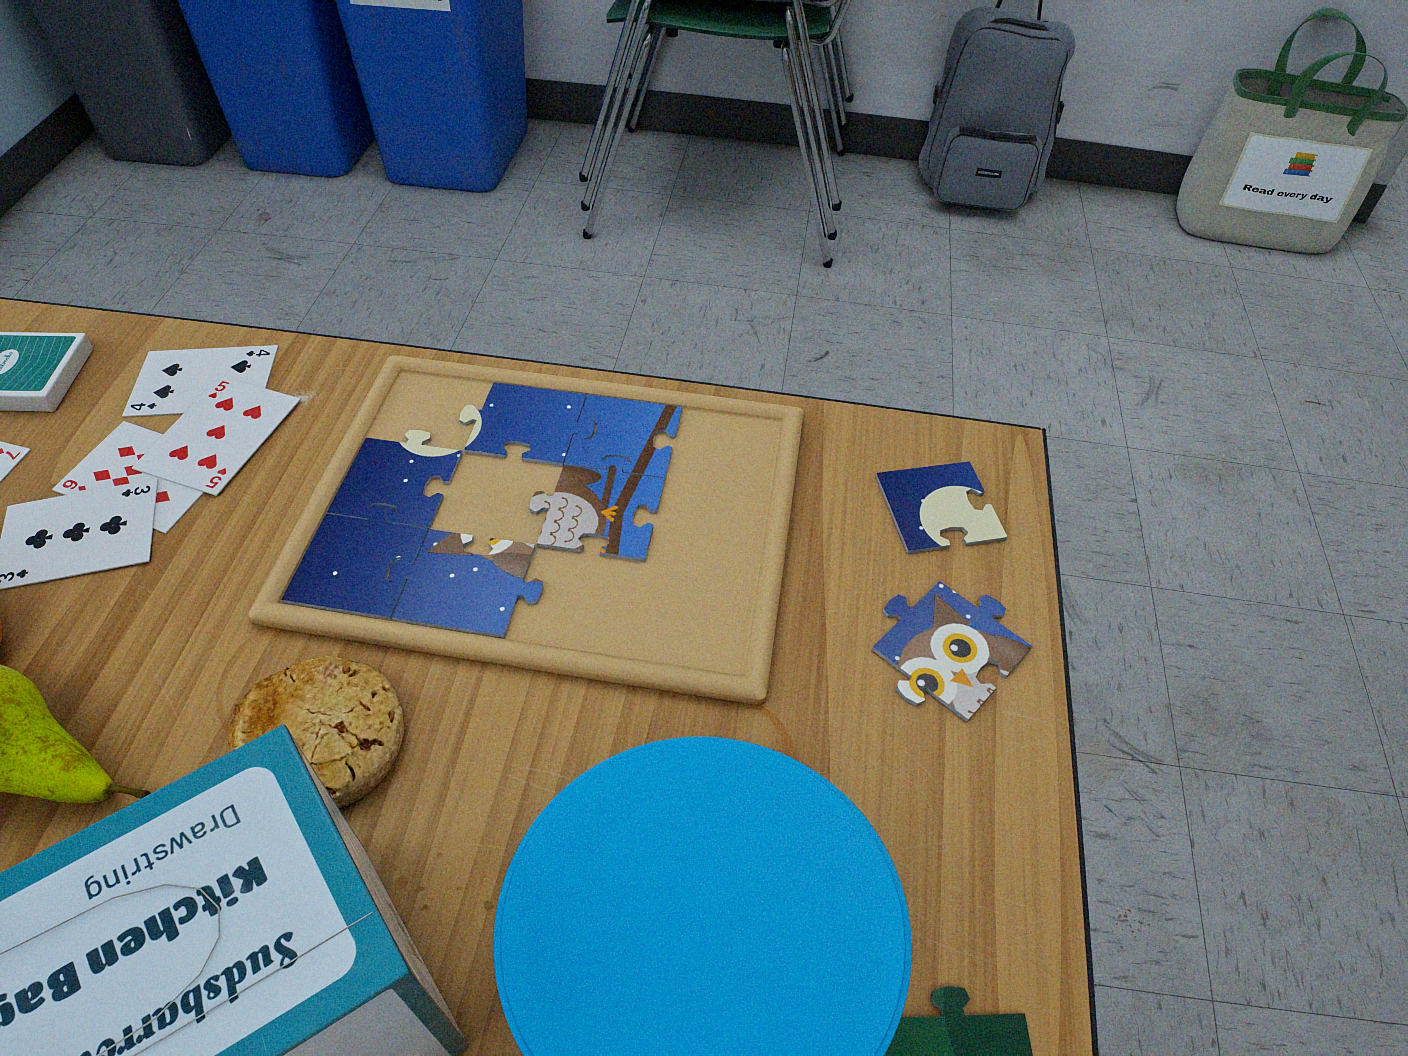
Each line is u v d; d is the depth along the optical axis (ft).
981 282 6.408
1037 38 6.117
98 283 6.132
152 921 0.986
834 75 6.886
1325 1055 3.462
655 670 1.598
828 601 1.742
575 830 1.186
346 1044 1.000
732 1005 1.063
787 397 2.076
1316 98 6.325
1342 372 5.976
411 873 1.407
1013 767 1.546
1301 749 4.281
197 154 6.985
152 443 1.927
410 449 1.909
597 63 7.176
